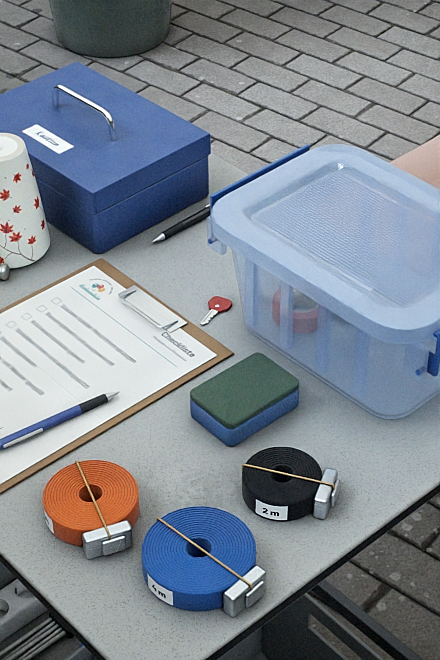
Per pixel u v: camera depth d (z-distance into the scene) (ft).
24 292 4.777
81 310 4.671
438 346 3.864
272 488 3.908
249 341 4.554
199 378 4.409
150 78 10.910
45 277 4.845
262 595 3.703
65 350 4.504
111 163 4.904
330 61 11.105
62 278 4.822
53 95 5.189
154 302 4.696
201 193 5.197
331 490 3.911
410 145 10.070
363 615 6.060
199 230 5.065
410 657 5.879
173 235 5.041
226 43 11.374
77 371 4.420
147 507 3.964
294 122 10.348
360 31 11.526
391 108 10.507
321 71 10.974
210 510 3.845
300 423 4.238
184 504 3.972
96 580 3.750
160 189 5.009
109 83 5.368
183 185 5.095
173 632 3.608
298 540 3.858
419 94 10.669
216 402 4.161
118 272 4.847
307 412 4.277
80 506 3.861
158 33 11.246
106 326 4.601
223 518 3.820
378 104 10.569
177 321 4.608
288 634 6.141
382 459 4.110
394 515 3.935
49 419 4.195
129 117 5.159
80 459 4.122
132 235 5.018
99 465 3.990
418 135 10.182
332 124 10.319
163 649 3.565
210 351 4.493
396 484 4.027
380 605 6.698
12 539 3.871
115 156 4.941
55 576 3.763
